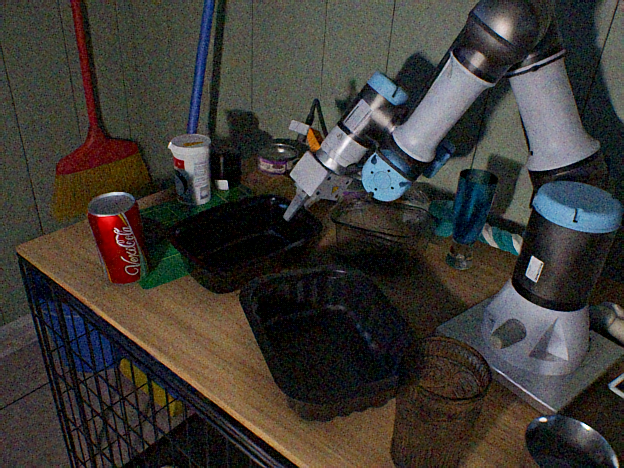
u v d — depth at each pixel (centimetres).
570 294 60.3
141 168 159.5
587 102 81.0
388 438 56.6
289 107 120.1
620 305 79.7
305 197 83.4
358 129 78.2
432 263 86.3
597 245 57.2
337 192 85.6
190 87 139.7
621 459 56.2
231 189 104.0
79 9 129.4
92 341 140.9
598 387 64.9
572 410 61.5
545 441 55.0
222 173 101.1
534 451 55.4
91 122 143.1
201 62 114.4
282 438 55.8
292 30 111.8
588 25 77.3
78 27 131.0
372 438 56.5
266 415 58.2
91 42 138.9
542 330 62.4
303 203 85.1
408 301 77.3
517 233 95.9
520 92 66.3
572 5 77.7
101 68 143.7
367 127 78.0
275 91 121.1
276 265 78.5
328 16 105.0
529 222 61.7
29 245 83.6
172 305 73.2
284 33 113.5
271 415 58.3
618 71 77.0
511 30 54.4
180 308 72.8
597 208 56.6
